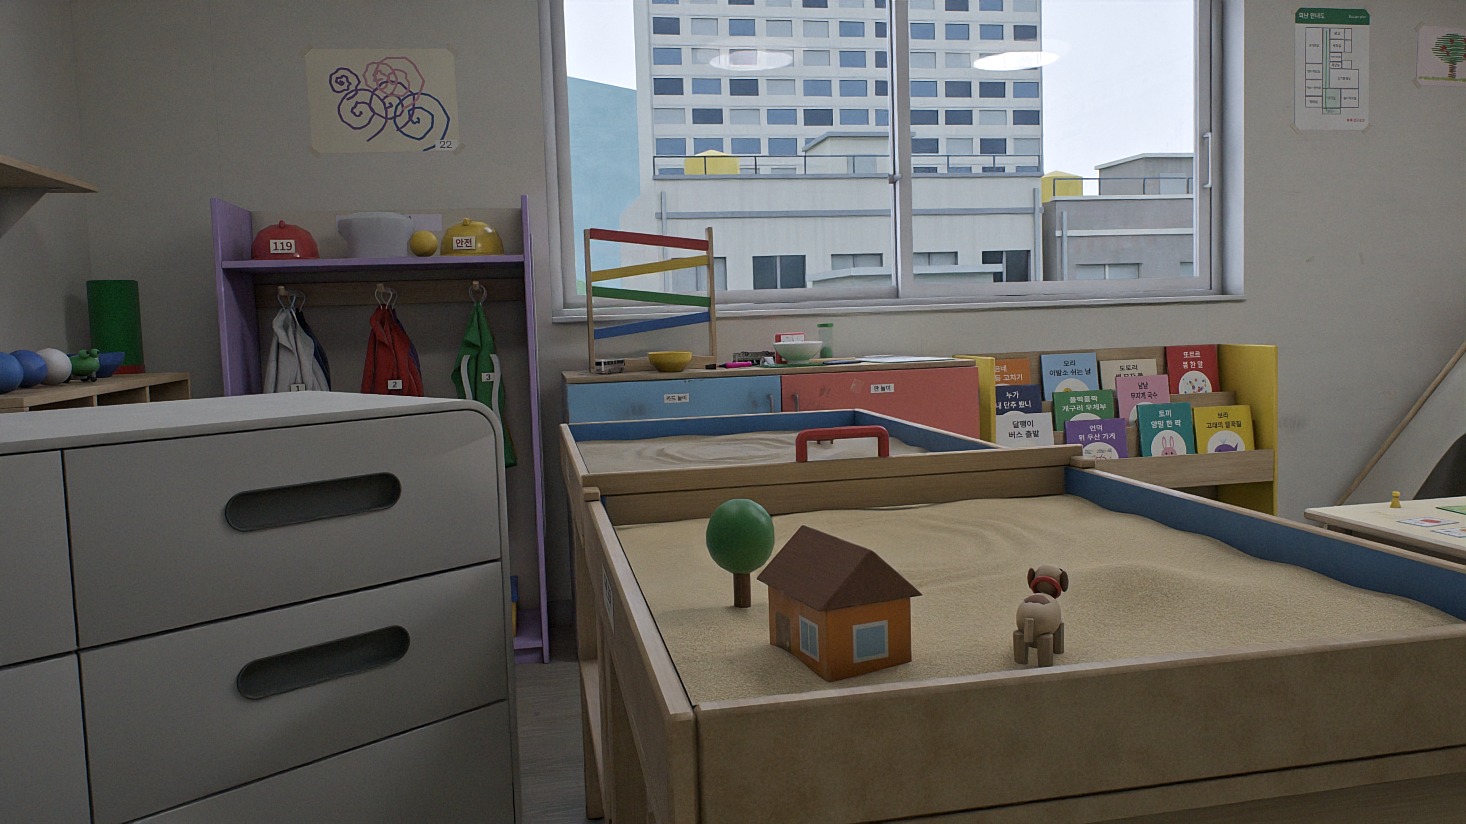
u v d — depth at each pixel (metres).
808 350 3.152
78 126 3.013
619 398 2.964
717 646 0.771
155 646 0.908
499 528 1.153
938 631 0.778
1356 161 3.846
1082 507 1.243
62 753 0.861
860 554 0.691
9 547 0.831
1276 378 3.485
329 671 1.032
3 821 0.834
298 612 0.996
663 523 1.216
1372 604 0.802
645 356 3.384
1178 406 3.527
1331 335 3.873
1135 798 0.592
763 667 0.711
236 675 0.957
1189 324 3.757
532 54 3.254
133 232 3.068
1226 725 0.600
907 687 0.566
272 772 0.983
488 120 3.241
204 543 0.934
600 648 1.374
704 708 0.545
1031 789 0.579
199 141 3.086
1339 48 3.800
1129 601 0.831
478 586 1.134
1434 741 0.629
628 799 1.240
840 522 1.206
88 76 3.018
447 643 1.109
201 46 3.071
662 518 1.220
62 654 0.869
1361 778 0.621
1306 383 3.866
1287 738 0.609
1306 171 3.808
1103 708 0.584
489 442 1.138
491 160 3.251
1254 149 3.761
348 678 1.033
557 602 3.372
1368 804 0.667
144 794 0.906
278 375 2.897
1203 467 3.454
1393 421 3.950
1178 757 0.596
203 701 0.938
